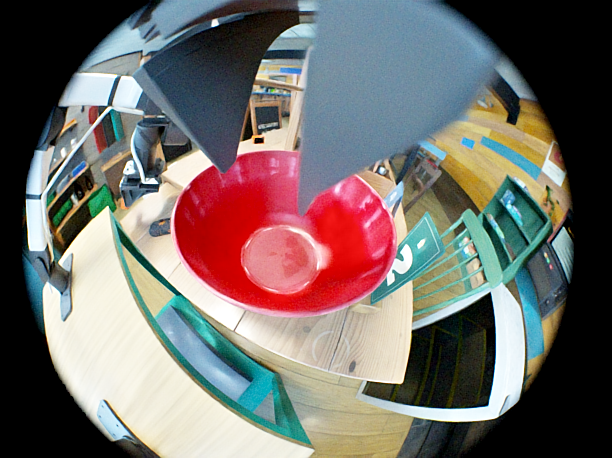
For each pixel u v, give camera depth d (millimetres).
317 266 293
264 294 232
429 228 139
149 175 219
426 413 163
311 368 707
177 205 145
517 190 553
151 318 163
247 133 1759
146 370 90
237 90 53
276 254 297
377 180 468
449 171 2453
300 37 2035
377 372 177
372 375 174
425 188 891
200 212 200
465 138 1735
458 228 1946
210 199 222
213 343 597
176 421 57
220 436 64
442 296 1125
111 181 982
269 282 259
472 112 1249
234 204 275
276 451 62
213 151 67
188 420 66
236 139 76
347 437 371
